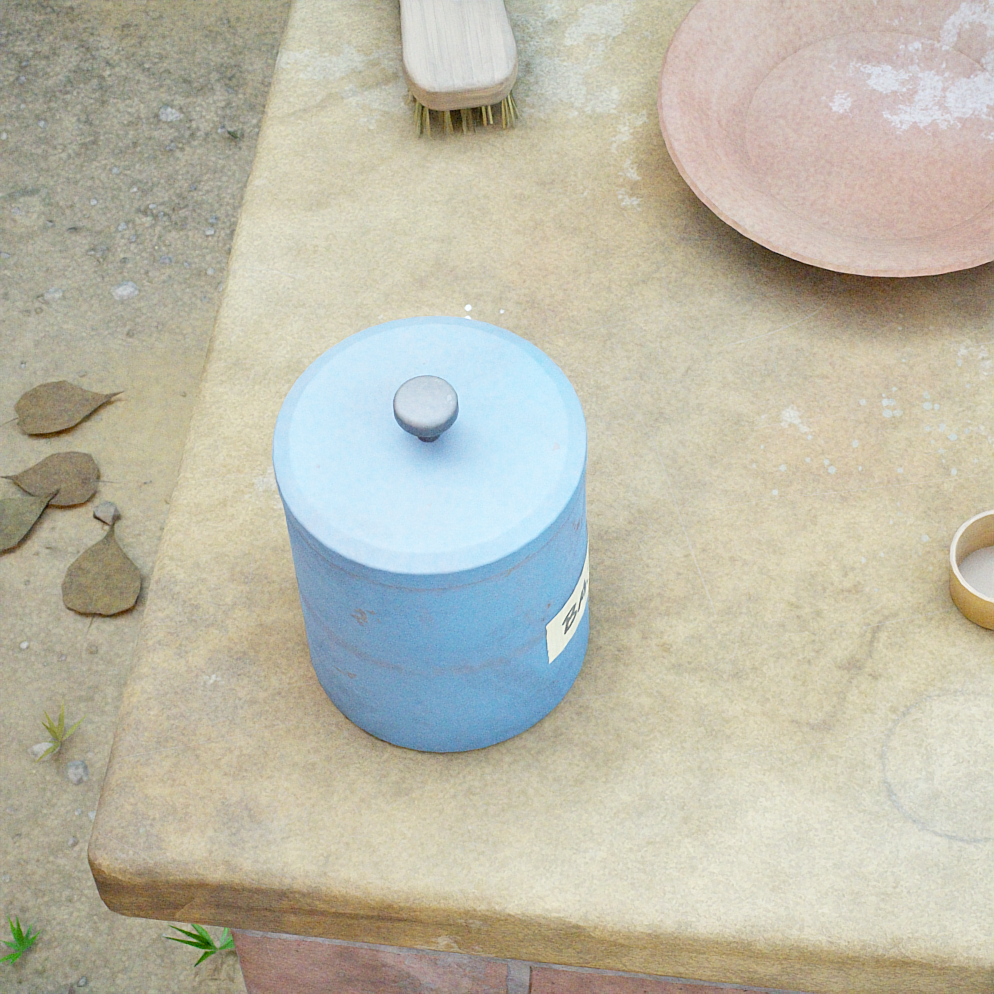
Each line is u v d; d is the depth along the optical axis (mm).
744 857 1229
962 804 1239
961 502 1324
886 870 1223
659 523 1323
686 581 1306
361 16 1501
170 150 2198
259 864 1237
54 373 2083
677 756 1257
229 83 2233
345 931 1261
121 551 1989
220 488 1342
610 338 1382
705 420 1354
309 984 1416
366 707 1245
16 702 1936
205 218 2159
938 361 1368
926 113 1440
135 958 1831
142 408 2063
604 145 1448
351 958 1383
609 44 1485
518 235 1418
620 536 1320
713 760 1255
